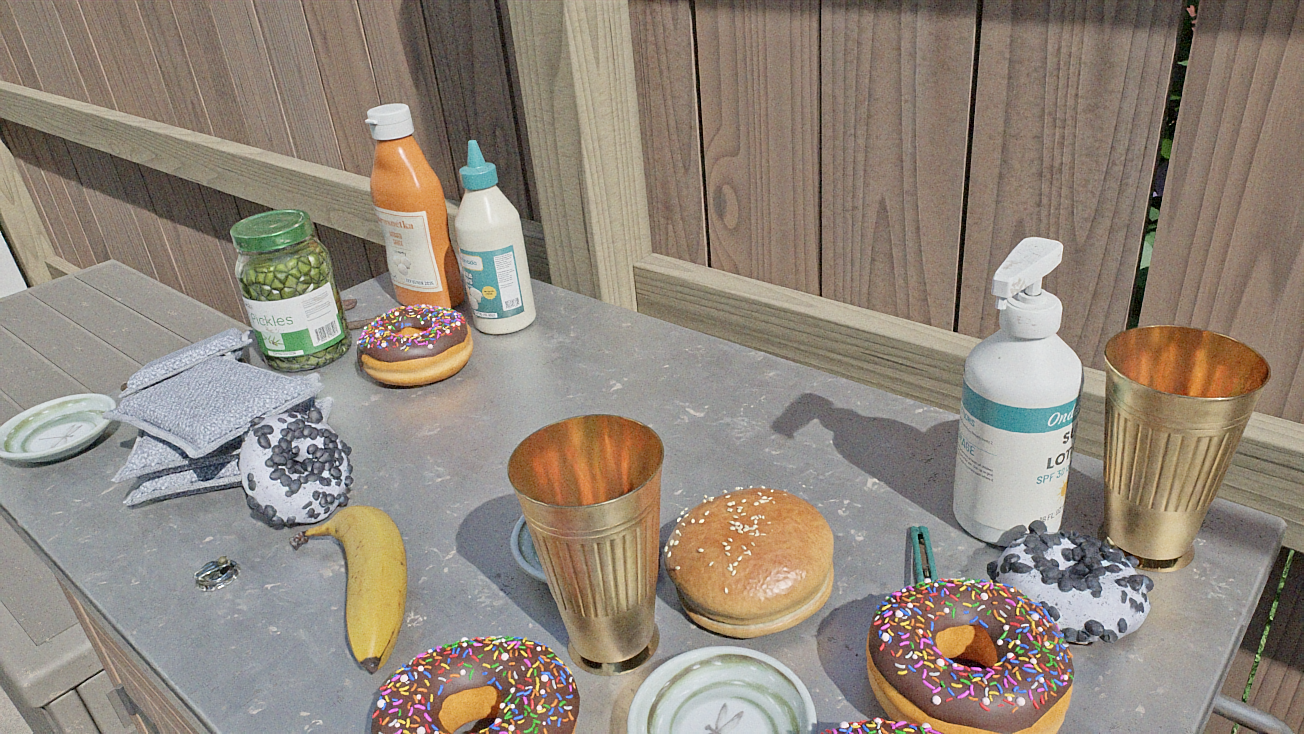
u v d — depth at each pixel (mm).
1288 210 653
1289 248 663
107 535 692
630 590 504
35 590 1073
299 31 1402
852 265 917
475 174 851
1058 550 554
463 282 1038
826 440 719
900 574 587
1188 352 562
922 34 771
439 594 607
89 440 782
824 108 862
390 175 912
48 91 2260
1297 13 603
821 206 917
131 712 920
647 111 1008
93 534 694
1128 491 553
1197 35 645
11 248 2805
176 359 797
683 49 941
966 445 587
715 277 1019
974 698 448
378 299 1017
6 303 1826
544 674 486
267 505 654
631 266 1072
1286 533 711
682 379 816
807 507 576
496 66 1139
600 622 513
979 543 606
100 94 2041
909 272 877
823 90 855
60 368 1564
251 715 534
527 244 1187
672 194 1037
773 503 575
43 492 748
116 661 861
